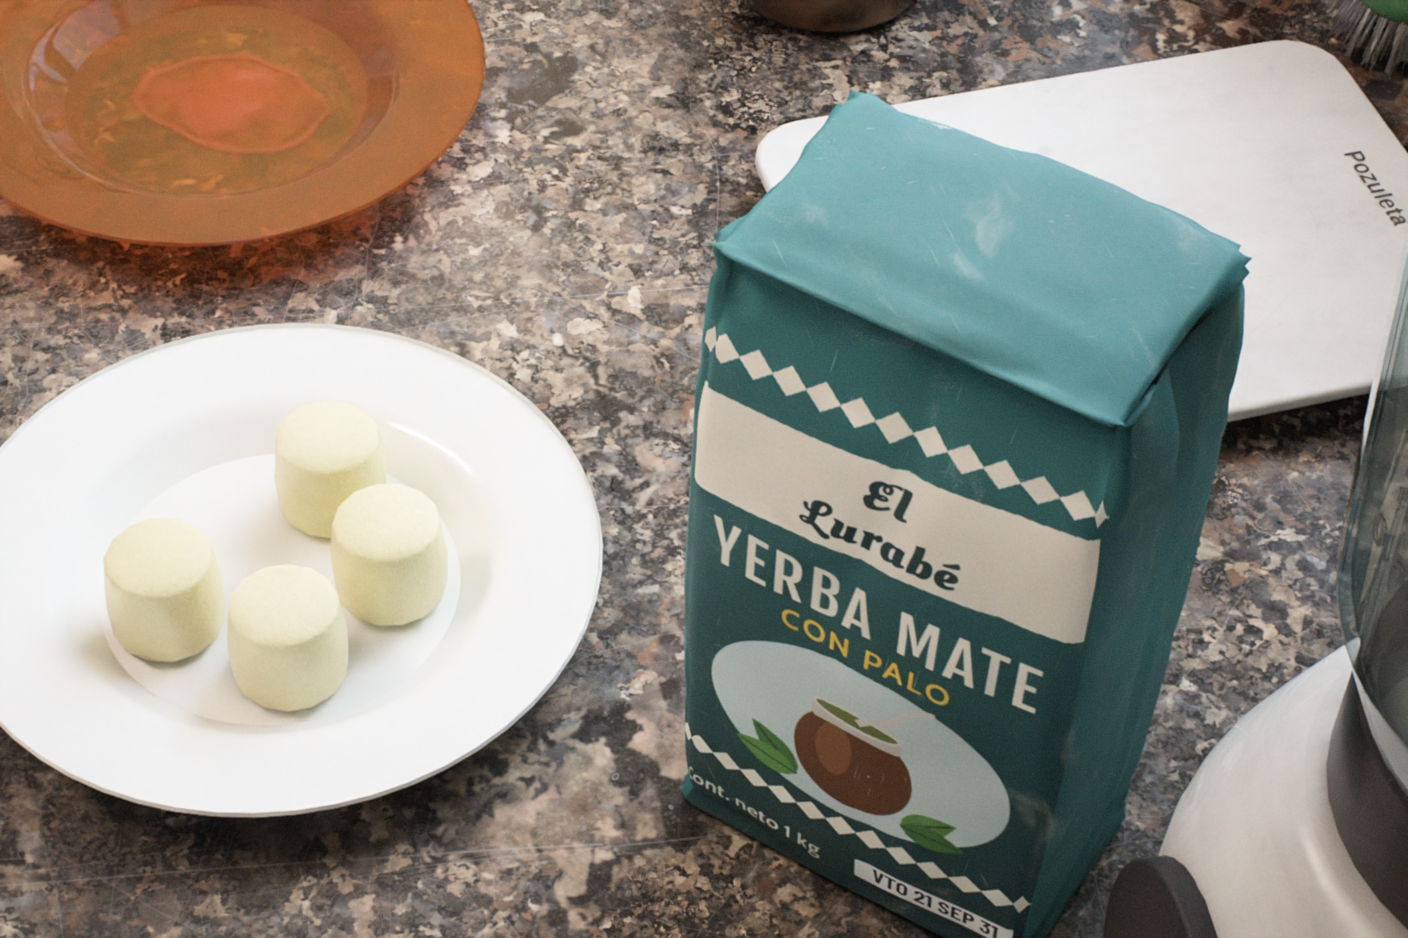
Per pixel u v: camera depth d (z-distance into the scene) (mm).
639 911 721
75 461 805
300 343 840
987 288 583
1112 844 741
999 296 581
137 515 807
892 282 586
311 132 932
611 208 918
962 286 583
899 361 590
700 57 977
